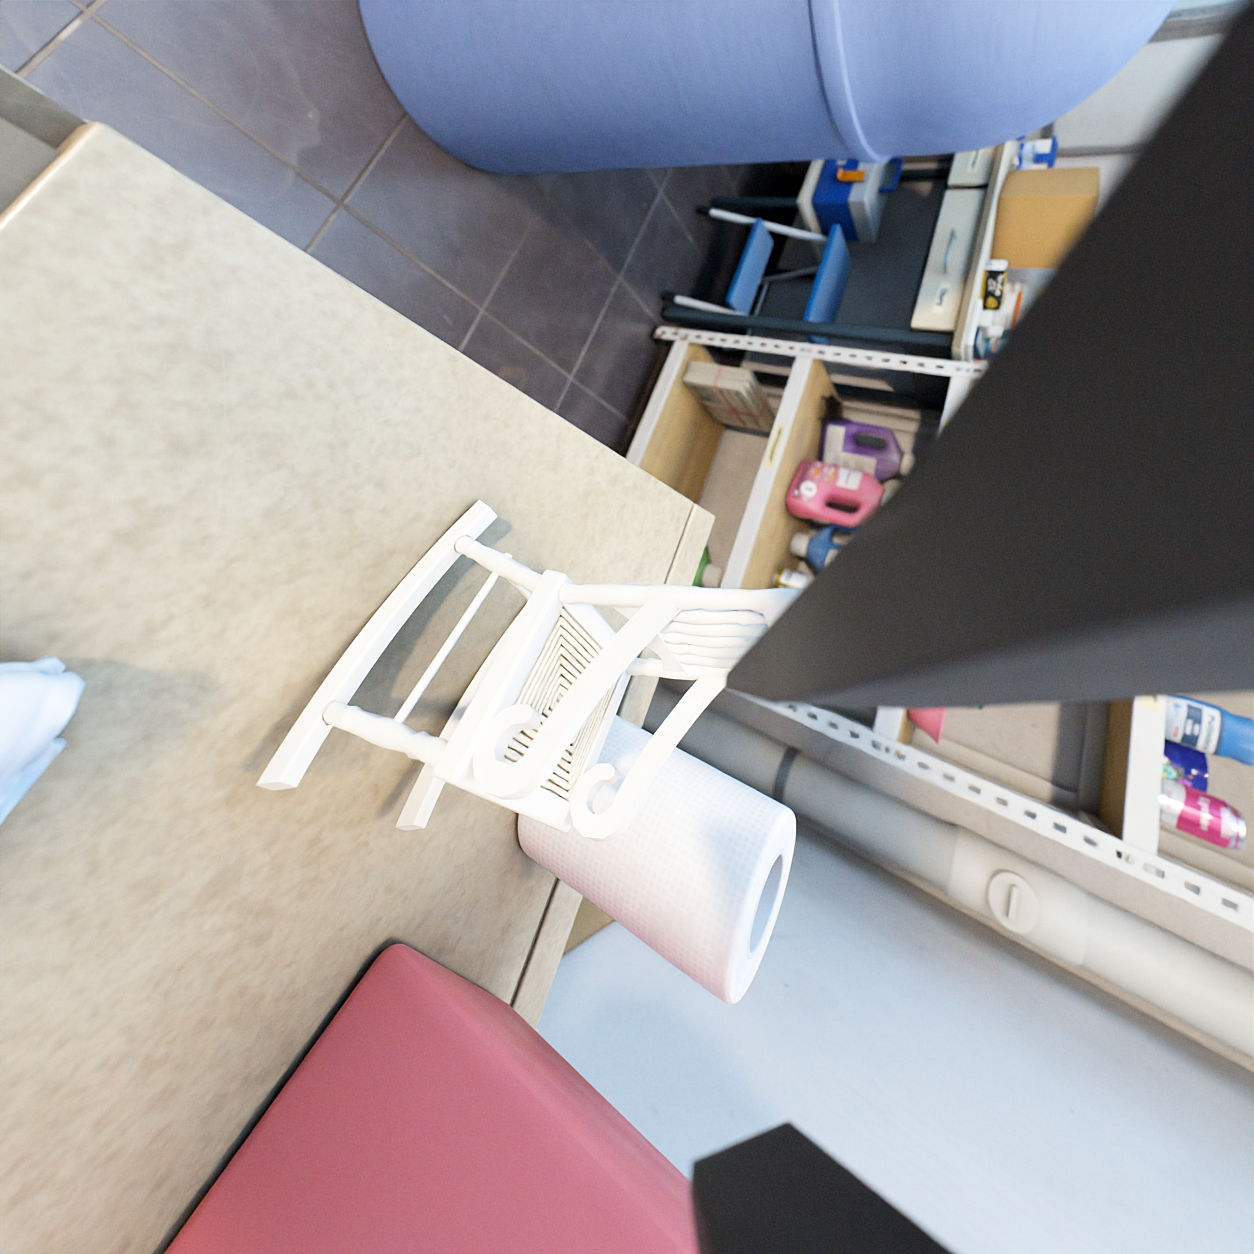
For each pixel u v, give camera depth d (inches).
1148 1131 27.06
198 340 3.44
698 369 60.56
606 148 33.28
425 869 5.59
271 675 4.09
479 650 5.77
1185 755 39.58
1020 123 24.30
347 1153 4.21
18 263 2.79
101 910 3.45
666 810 6.12
